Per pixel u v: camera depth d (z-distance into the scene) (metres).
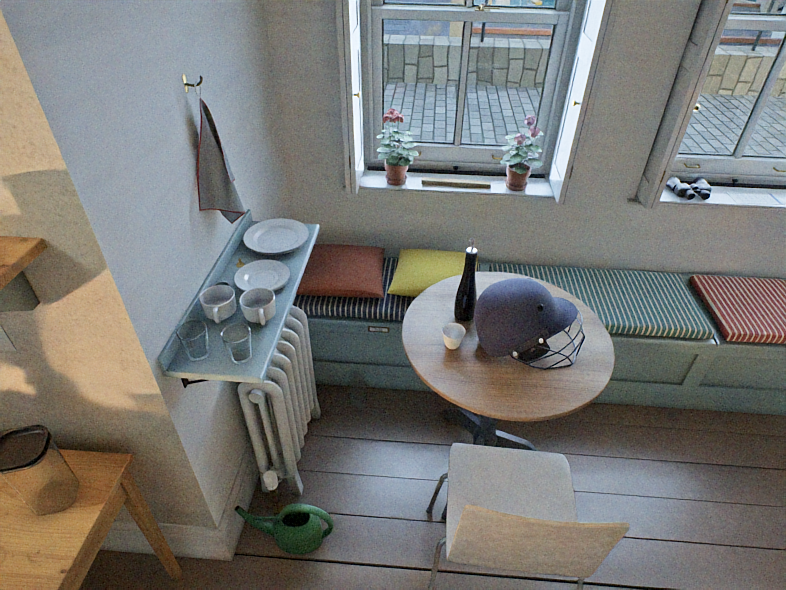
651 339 2.050
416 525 1.886
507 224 2.318
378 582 1.732
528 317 1.409
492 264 2.345
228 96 1.570
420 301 1.745
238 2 1.605
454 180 2.223
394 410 2.293
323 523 1.888
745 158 2.242
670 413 2.301
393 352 2.251
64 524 1.201
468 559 1.291
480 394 1.432
